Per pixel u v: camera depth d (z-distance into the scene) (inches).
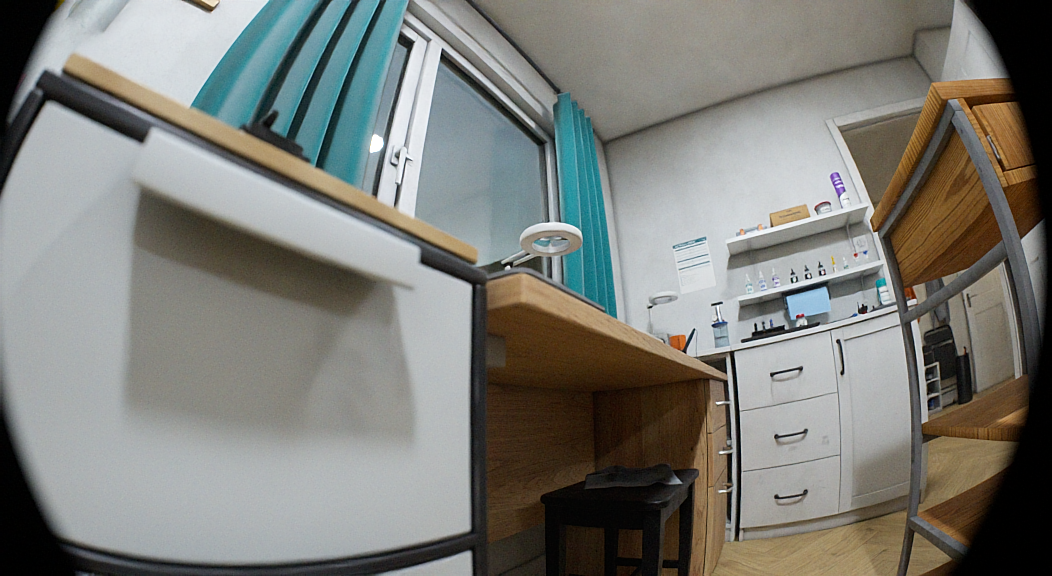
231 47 20.60
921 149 13.87
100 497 2.32
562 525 29.37
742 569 34.46
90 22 10.81
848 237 59.06
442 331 9.32
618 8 62.96
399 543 6.59
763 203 73.28
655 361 23.77
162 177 3.73
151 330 3.96
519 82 69.56
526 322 12.99
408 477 7.37
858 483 35.51
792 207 62.77
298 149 8.33
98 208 3.31
